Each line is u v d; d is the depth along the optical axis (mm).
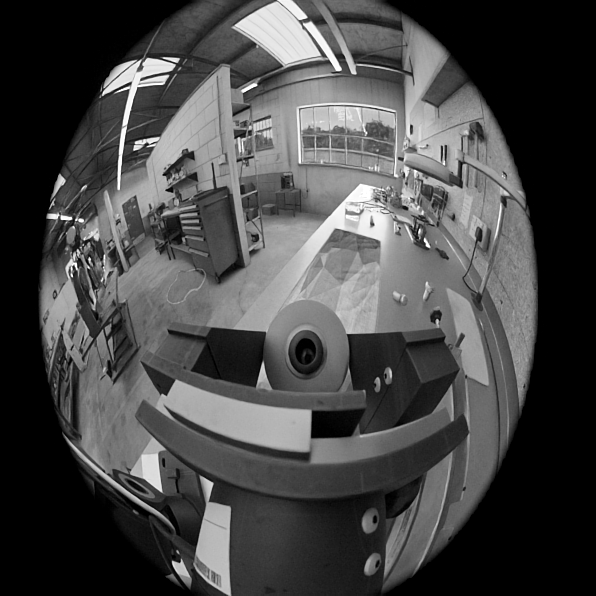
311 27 496
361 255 501
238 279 2130
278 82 2374
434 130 578
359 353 97
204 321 1619
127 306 1903
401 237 623
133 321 1680
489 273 207
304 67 1918
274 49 1395
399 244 569
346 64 1507
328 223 720
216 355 60
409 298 349
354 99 1973
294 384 116
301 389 114
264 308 366
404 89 1155
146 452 134
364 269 444
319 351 118
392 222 770
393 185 2543
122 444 549
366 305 346
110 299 1034
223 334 67
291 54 1562
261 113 3058
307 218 3672
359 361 95
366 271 437
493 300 194
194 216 1594
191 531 53
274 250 2615
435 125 530
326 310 130
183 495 94
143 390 1010
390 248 541
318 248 546
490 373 122
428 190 906
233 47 1092
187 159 1831
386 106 1700
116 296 1067
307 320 130
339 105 2280
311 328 127
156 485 94
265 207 3996
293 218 3723
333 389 110
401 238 614
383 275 423
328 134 2804
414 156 270
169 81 1183
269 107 2884
